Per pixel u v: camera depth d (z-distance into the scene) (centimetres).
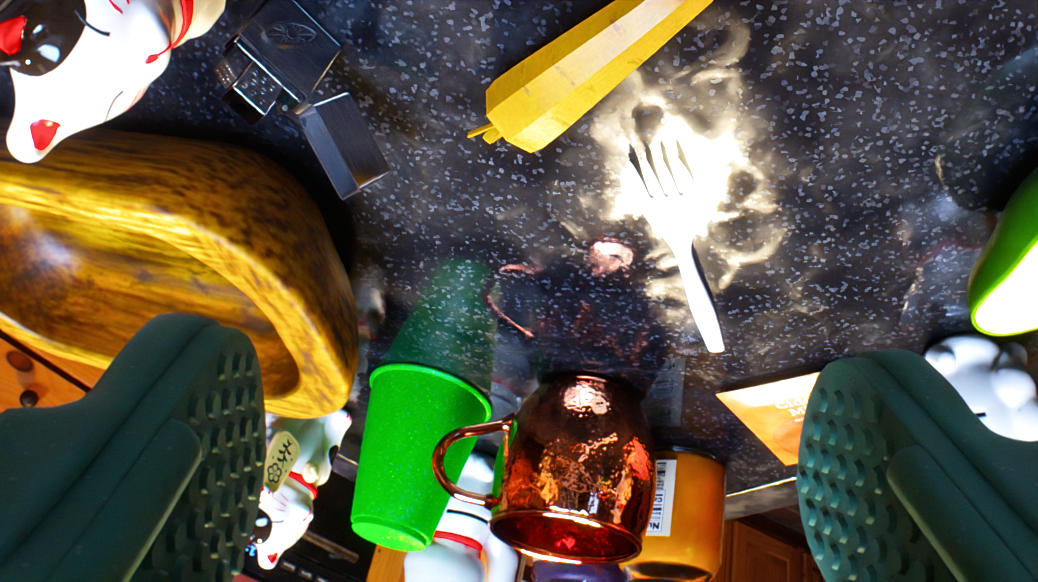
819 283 36.9
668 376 43.4
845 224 34.1
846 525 7.7
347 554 140.0
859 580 7.1
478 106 32.0
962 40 27.6
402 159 34.5
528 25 29.3
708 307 38.0
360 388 49.4
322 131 29.5
